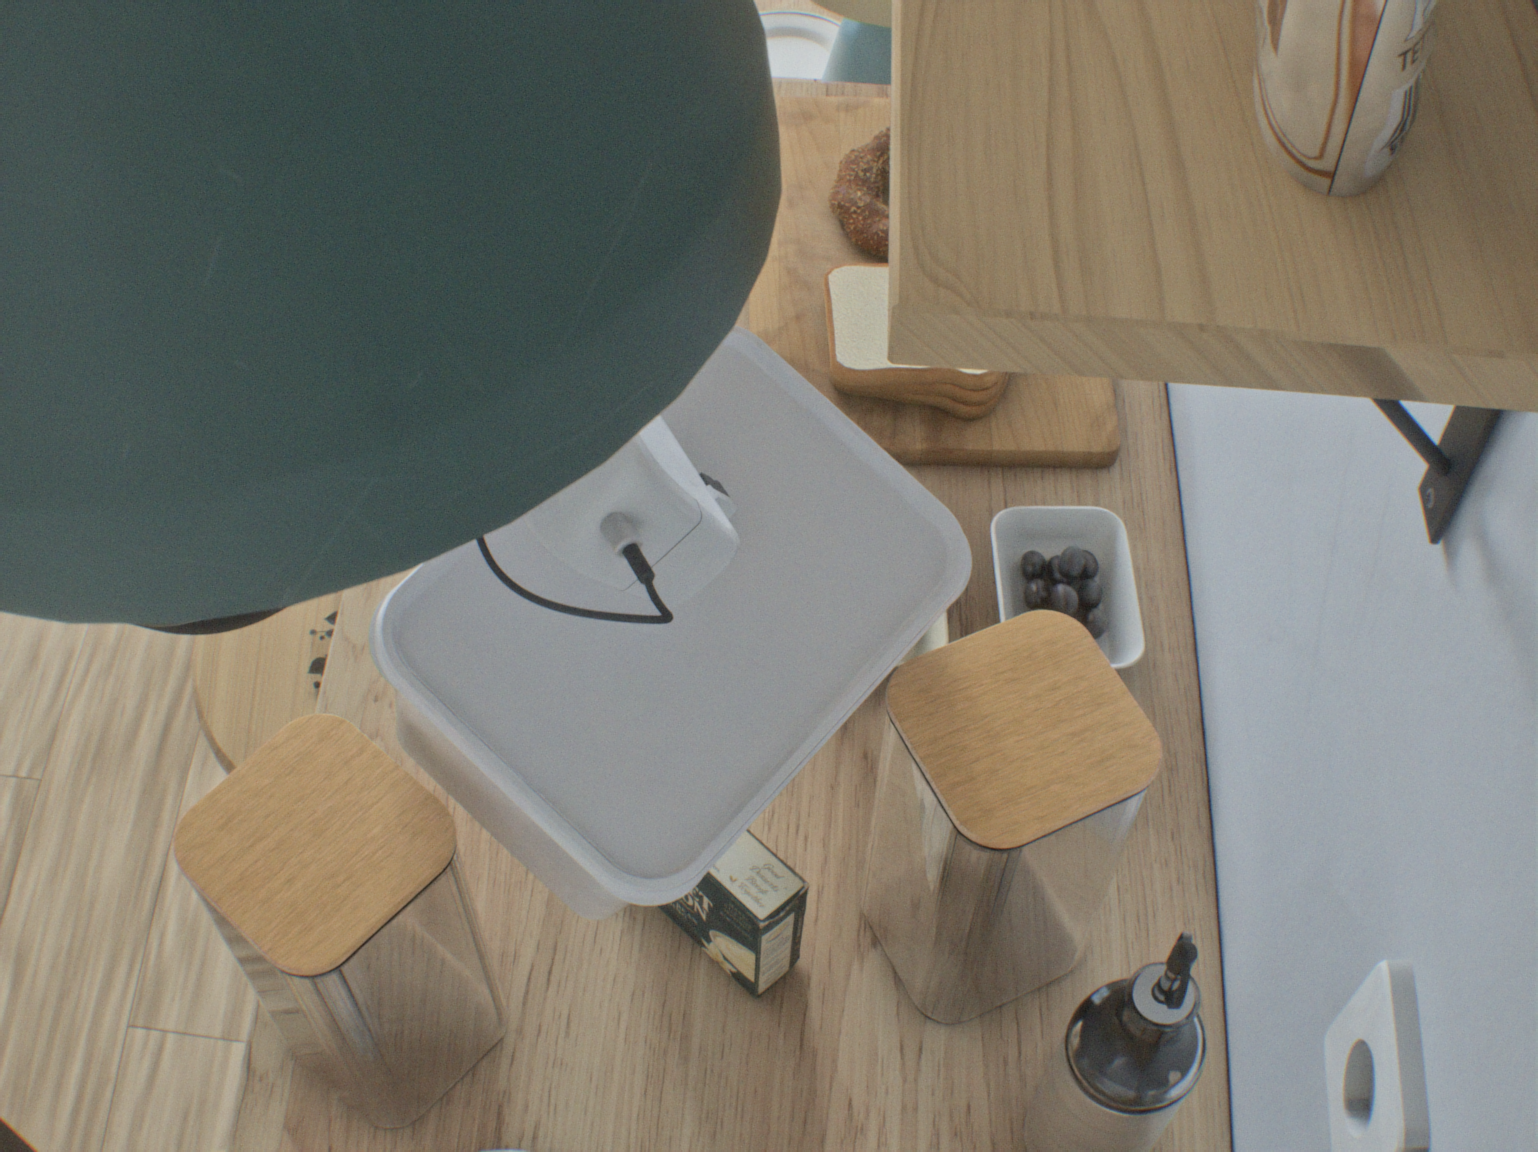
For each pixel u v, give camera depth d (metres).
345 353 0.192
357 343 0.192
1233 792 0.924
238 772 0.730
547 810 0.672
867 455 0.769
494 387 0.203
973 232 0.445
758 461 0.758
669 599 0.657
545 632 0.706
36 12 0.165
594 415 0.218
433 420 0.201
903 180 0.457
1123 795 0.736
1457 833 0.587
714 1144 0.842
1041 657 0.777
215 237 0.181
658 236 0.215
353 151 0.184
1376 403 0.581
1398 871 0.646
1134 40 0.501
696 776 0.700
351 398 0.195
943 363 0.442
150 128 0.173
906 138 0.468
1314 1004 0.738
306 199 0.183
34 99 0.169
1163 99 0.483
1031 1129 0.822
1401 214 0.457
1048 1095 0.780
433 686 0.687
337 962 0.680
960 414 1.116
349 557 0.208
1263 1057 0.811
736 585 0.735
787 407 0.771
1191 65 0.494
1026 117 0.475
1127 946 0.914
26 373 0.184
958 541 0.760
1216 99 0.484
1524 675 0.537
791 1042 0.878
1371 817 0.686
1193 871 0.942
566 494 0.622
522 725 0.690
